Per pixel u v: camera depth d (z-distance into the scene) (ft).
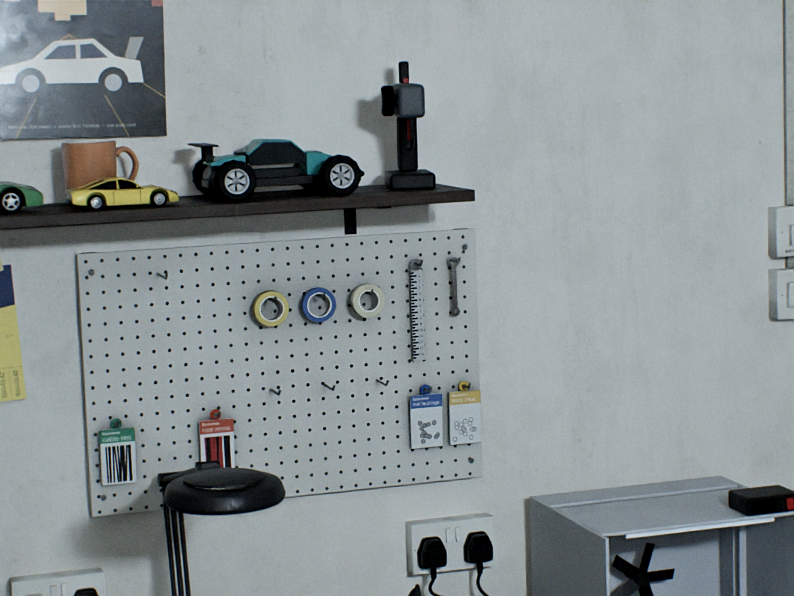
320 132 10.459
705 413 11.344
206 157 9.860
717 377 11.341
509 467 11.008
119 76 10.087
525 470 11.040
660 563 11.231
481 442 10.862
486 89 10.716
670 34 11.011
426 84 10.609
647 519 10.331
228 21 10.242
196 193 10.292
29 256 10.064
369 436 10.658
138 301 10.189
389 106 10.031
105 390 10.189
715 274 11.264
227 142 10.312
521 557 11.092
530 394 10.997
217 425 10.344
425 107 10.622
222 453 10.375
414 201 9.902
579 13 10.832
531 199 10.868
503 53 10.723
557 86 10.840
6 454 10.142
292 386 10.494
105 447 10.177
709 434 11.367
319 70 10.419
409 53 10.560
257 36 10.297
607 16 10.884
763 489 10.491
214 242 10.351
